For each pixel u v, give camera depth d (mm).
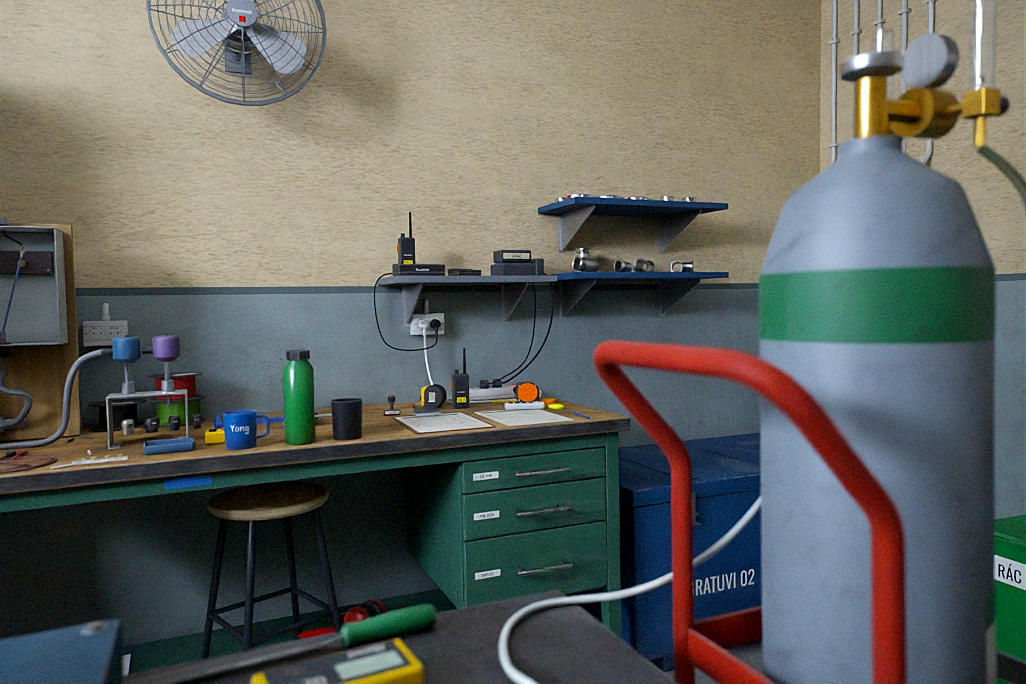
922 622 686
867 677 701
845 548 706
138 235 2280
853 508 700
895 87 2999
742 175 3192
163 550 2334
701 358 613
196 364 2354
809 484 727
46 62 2176
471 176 2702
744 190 3199
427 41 2623
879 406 686
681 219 2898
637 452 2859
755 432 3261
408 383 2630
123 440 1961
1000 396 2649
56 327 2004
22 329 1974
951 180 716
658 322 3043
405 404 2557
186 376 2177
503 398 2668
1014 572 2062
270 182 2427
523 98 2775
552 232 2840
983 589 705
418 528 2447
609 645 757
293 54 2233
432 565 2307
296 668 662
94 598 2263
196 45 2123
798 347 732
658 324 3044
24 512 2186
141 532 2308
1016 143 2574
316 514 2057
